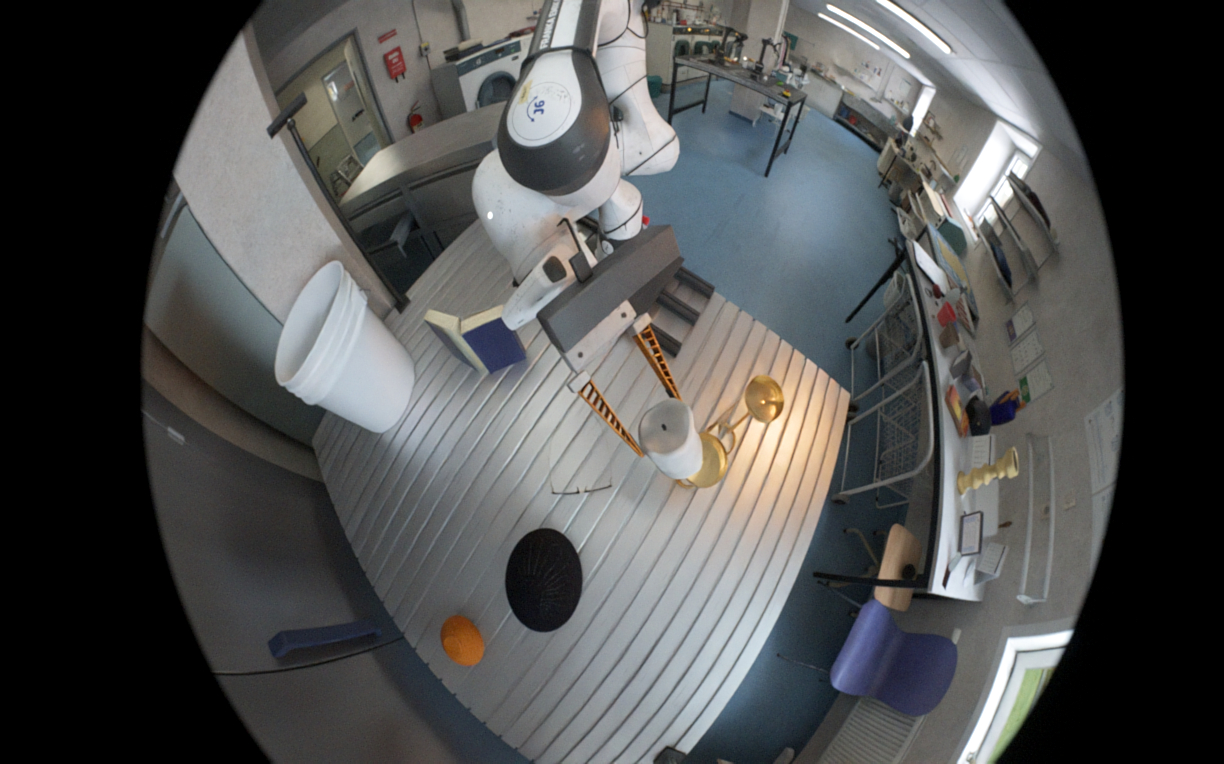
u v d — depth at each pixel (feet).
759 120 11.381
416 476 1.950
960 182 4.406
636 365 2.413
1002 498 1.580
